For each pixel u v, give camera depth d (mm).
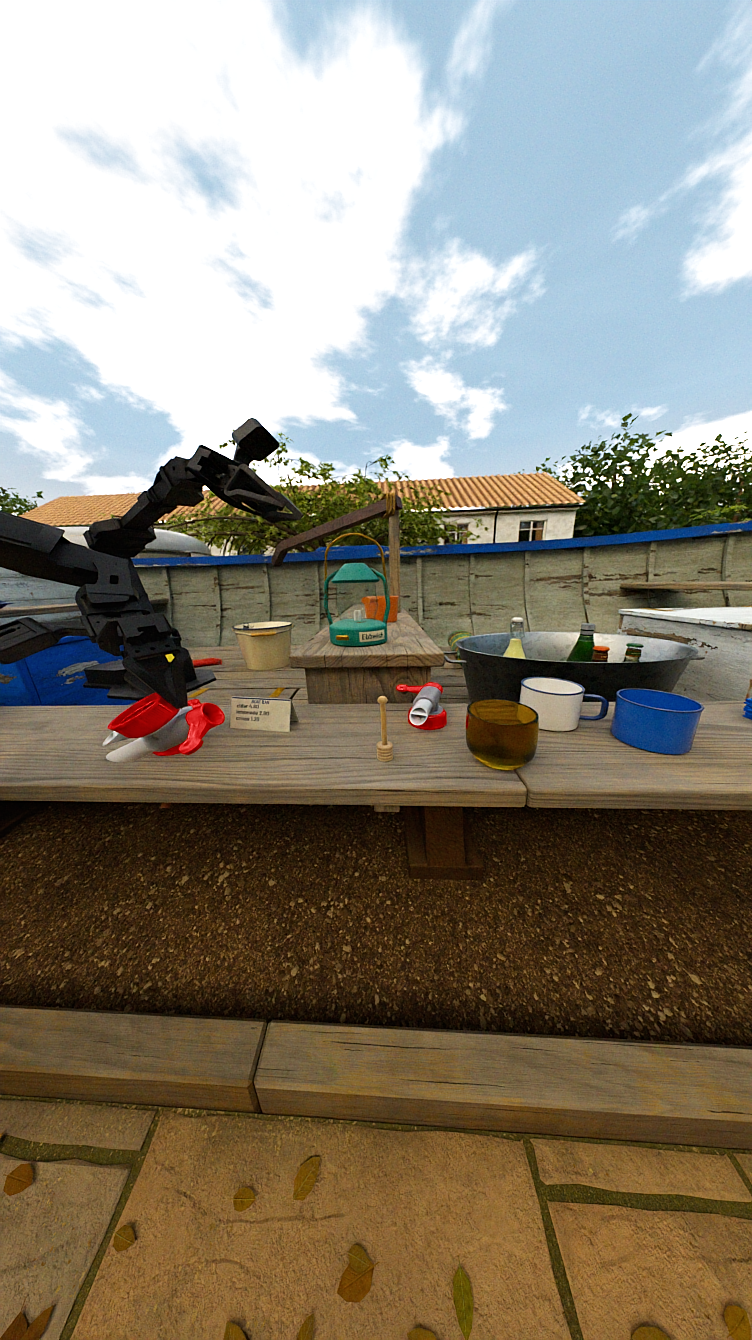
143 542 672
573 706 430
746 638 667
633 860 868
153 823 1035
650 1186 448
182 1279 396
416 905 794
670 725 367
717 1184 447
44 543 284
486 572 1845
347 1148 484
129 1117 518
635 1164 464
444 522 6790
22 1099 543
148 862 917
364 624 618
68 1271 402
